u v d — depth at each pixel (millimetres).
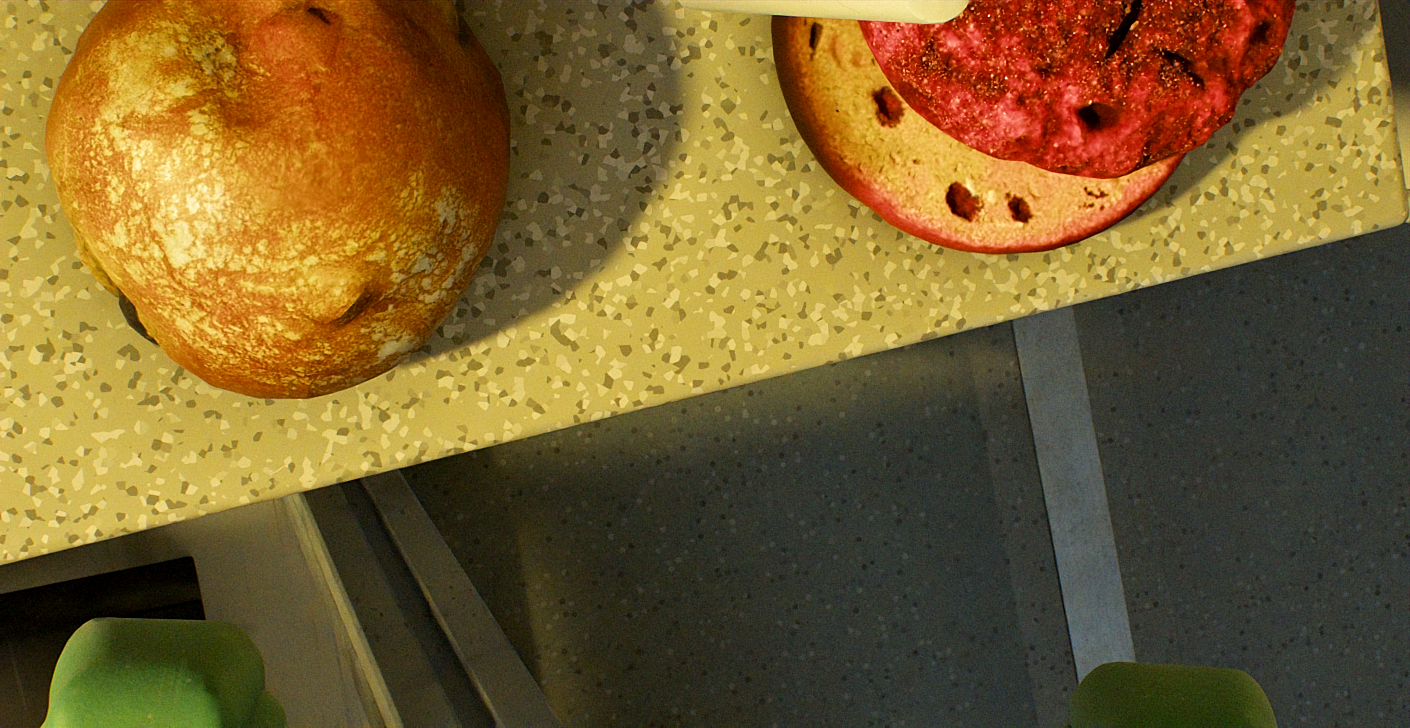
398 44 560
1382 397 1674
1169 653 1667
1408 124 989
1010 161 629
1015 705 1649
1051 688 1653
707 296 635
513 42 615
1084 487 1636
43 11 591
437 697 718
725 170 631
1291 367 1657
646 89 624
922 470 1612
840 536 1606
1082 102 609
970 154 626
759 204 634
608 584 1578
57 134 564
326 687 1395
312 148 547
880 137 621
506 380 627
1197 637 1670
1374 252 1658
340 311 559
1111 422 1635
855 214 640
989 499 1625
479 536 1556
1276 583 1676
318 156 547
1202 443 1651
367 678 795
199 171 545
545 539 1566
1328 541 1680
